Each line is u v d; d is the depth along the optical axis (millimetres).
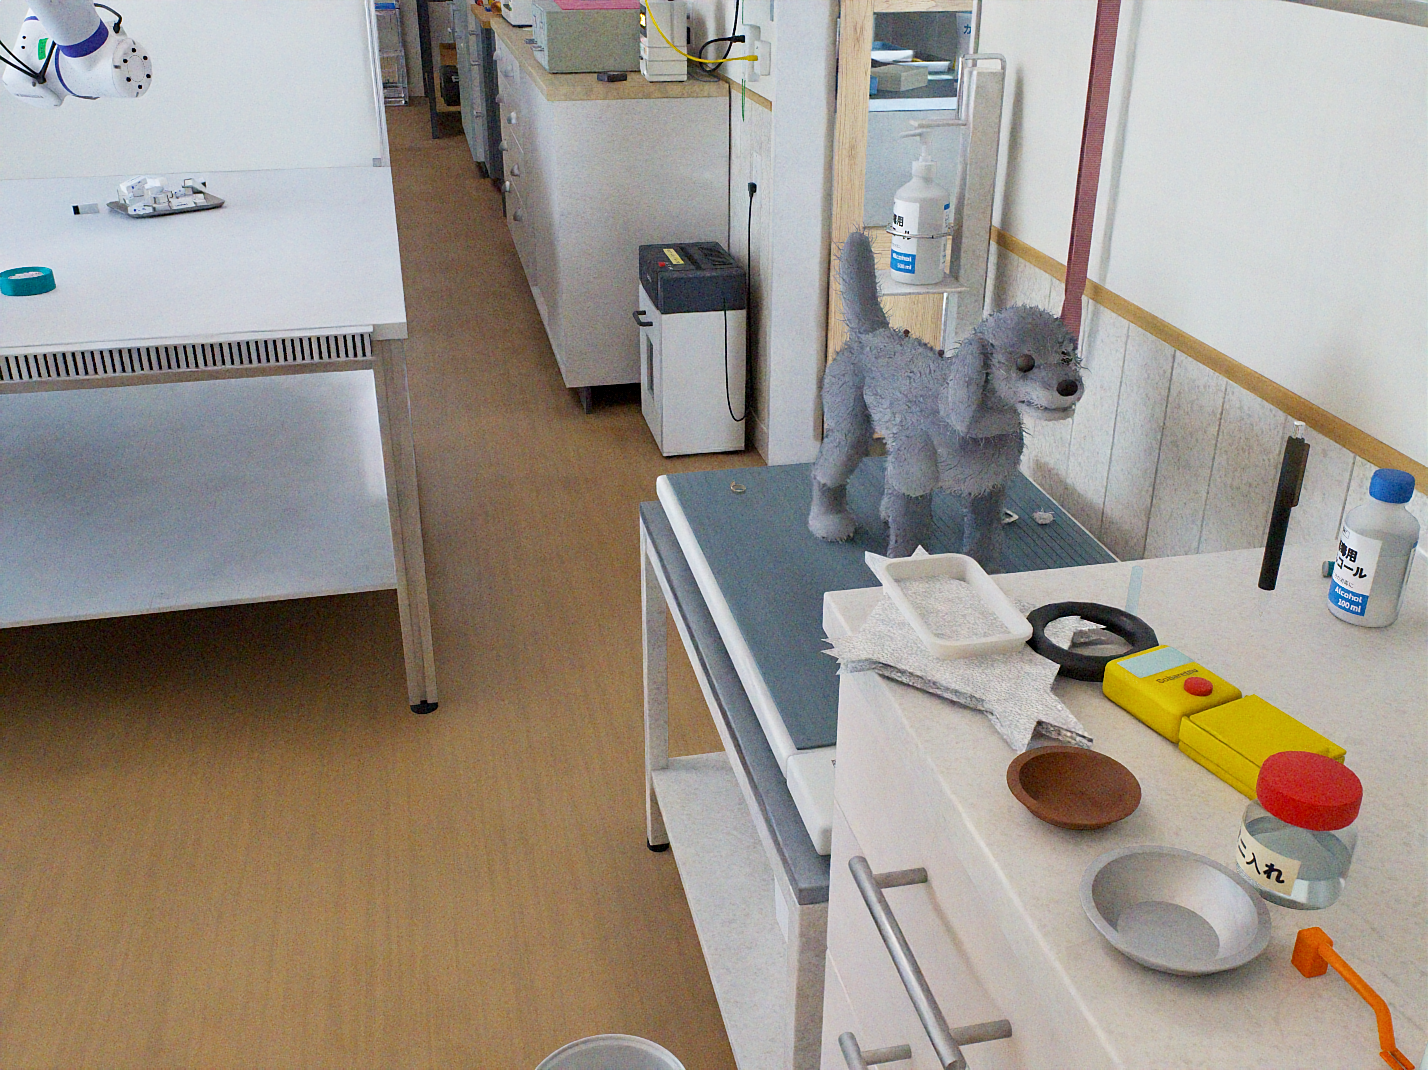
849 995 1040
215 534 2455
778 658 1342
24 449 2820
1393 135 1135
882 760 903
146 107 3016
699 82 3426
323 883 1954
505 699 2397
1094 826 700
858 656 845
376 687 2431
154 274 2286
